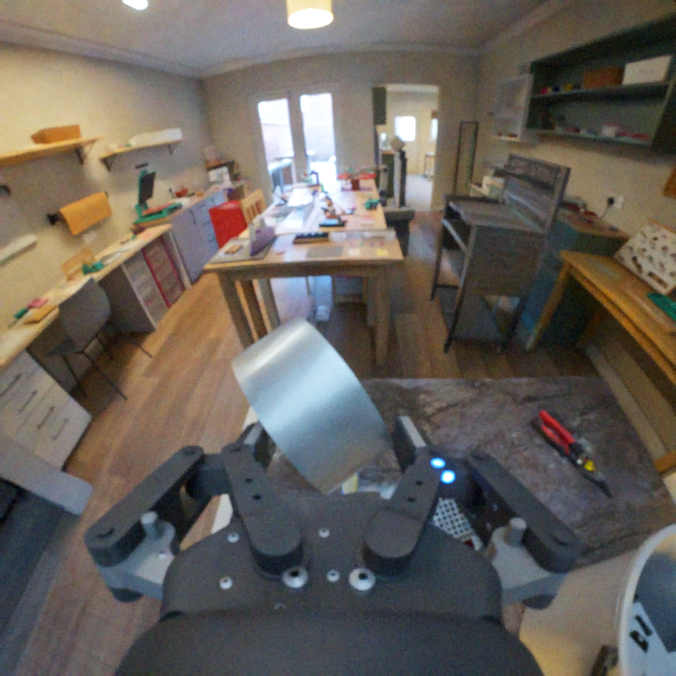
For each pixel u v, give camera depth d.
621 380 1.241
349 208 1.749
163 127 2.389
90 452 1.263
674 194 0.776
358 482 0.476
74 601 0.675
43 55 0.931
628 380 1.192
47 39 0.892
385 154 4.459
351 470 0.136
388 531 0.054
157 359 1.867
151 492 0.069
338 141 3.573
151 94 2.057
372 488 0.465
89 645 0.564
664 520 0.297
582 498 0.378
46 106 1.094
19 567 0.718
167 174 2.655
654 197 0.899
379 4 1.490
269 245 1.324
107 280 1.784
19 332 1.030
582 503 0.371
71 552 0.829
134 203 2.226
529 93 1.552
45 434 1.060
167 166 2.624
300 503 0.075
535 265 1.172
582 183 1.439
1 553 0.741
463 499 0.095
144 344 2.019
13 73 0.810
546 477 0.426
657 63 0.563
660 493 0.334
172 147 2.632
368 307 1.863
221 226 2.708
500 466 0.088
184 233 2.447
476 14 1.488
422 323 1.965
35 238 1.269
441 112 3.029
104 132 1.657
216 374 1.717
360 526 0.065
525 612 0.261
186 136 2.845
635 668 0.140
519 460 0.465
